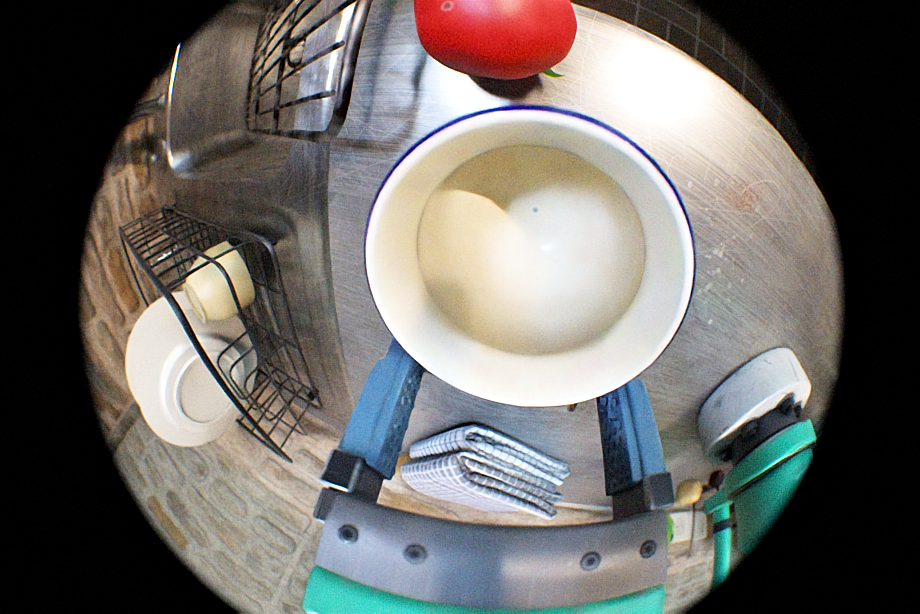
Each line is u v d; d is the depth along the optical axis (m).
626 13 0.381
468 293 0.125
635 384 0.072
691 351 0.152
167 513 0.138
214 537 0.174
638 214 0.054
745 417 0.113
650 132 0.092
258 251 0.191
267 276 0.246
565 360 0.085
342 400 0.341
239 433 0.363
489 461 0.240
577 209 0.123
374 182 0.152
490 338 0.104
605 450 0.069
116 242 0.168
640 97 0.083
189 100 0.157
